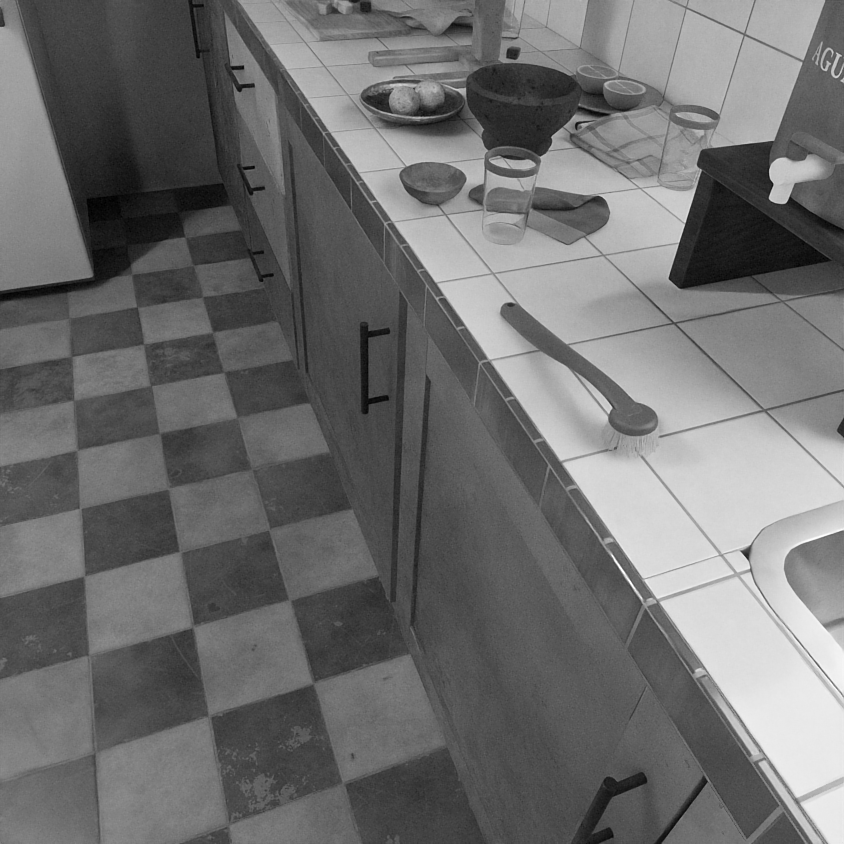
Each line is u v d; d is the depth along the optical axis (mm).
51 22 2442
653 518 611
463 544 990
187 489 1796
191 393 2051
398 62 1401
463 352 788
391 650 1508
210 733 1366
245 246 2639
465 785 1221
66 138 2454
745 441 684
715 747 500
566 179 1076
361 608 1576
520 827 1013
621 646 621
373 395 1290
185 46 2628
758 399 730
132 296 2379
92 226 2691
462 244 924
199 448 1898
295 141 1422
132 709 1392
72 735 1351
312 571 1639
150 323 2278
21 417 1950
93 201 2829
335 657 1490
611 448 659
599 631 653
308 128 1244
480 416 780
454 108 1218
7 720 1365
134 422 1957
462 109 1258
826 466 665
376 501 1448
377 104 1228
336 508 1775
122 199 2852
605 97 1266
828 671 514
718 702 495
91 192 2837
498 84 1151
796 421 708
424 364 960
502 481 793
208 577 1614
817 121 645
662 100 1281
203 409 2006
